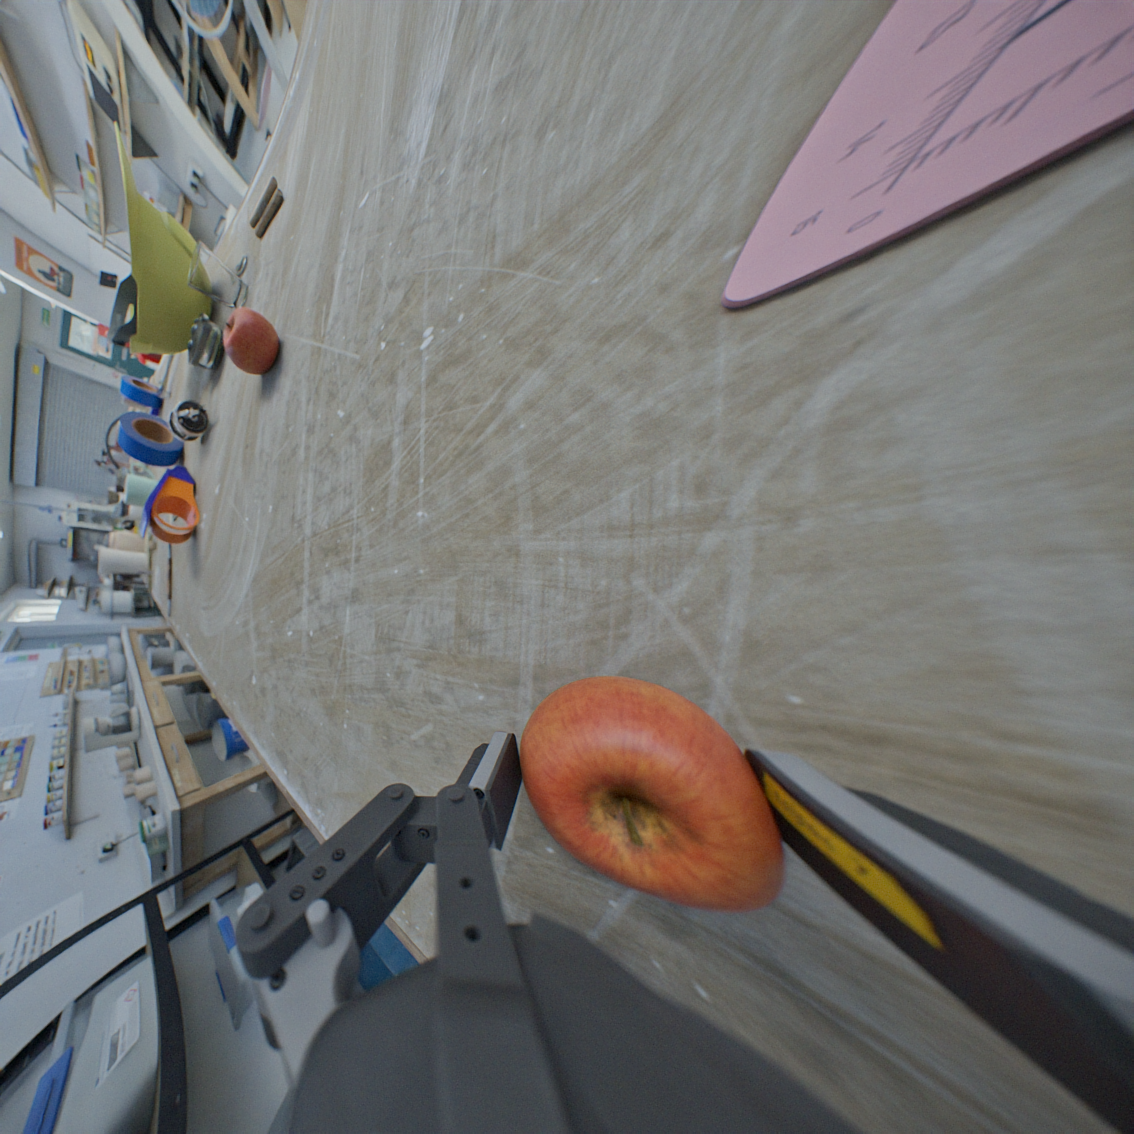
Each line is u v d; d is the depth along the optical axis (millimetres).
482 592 140
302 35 278
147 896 886
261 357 281
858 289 64
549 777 73
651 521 93
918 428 59
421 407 165
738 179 76
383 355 187
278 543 286
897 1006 63
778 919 69
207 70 2930
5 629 3205
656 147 88
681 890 51
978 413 57
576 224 103
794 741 67
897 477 60
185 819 1089
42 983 848
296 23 971
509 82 123
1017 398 55
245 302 380
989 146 59
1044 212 57
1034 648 54
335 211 229
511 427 129
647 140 89
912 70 64
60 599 4675
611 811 66
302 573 254
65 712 2056
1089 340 54
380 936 942
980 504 56
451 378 151
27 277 2334
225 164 1691
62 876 1129
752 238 72
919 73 64
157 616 4825
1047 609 53
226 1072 760
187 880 1168
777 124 74
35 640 3454
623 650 99
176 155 1637
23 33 1429
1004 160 58
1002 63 60
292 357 275
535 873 115
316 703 238
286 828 1608
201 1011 853
